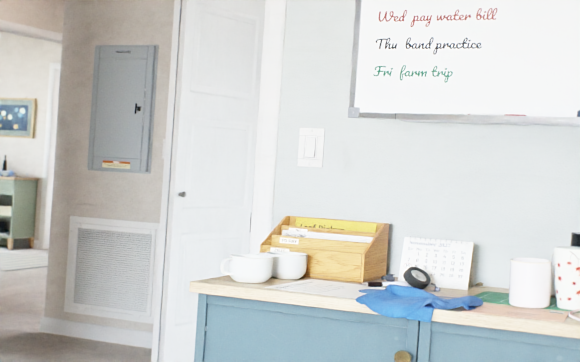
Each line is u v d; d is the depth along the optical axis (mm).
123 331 4919
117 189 4964
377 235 2253
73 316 5067
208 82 4343
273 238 2340
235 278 2085
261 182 2507
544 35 2208
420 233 2338
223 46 4418
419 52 2334
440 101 2310
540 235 2216
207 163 4373
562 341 1742
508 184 2249
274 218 2506
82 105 5068
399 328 1881
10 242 9220
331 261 2221
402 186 2359
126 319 4922
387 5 2372
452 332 1829
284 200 2495
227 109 4469
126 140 4911
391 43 2365
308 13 2476
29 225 9446
